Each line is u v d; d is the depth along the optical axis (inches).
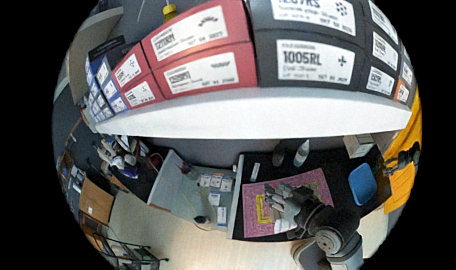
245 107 3.26
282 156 15.12
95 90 4.17
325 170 14.53
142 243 24.82
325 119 3.01
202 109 3.54
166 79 3.61
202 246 30.39
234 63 3.04
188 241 31.92
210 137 4.52
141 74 3.47
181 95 4.09
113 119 5.77
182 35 2.47
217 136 4.40
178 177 25.52
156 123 4.49
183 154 27.41
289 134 3.75
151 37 2.39
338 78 2.48
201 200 21.88
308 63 2.51
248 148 20.76
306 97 2.72
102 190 33.46
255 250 27.55
